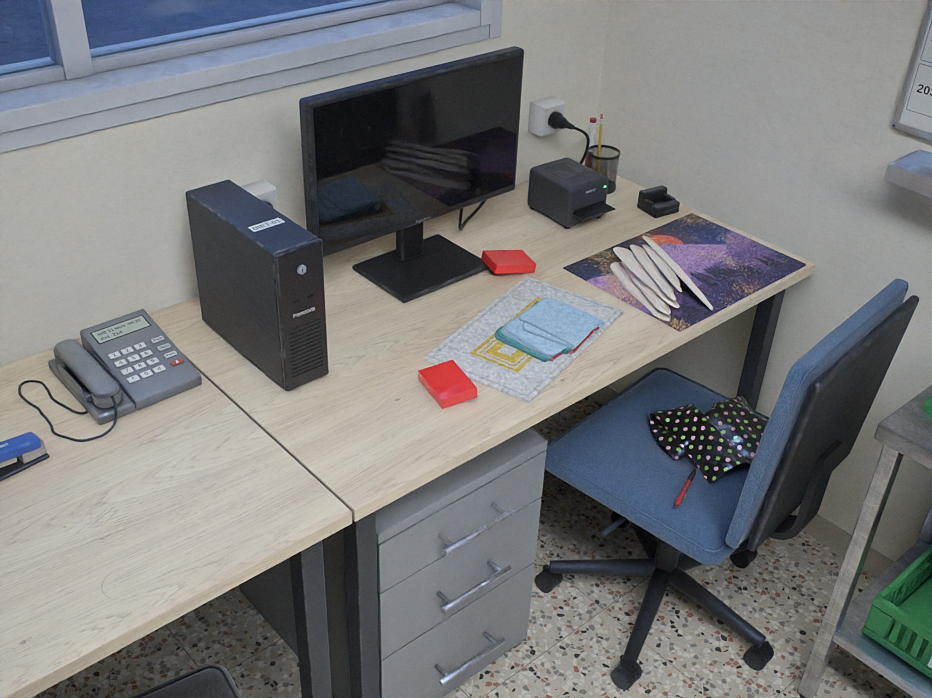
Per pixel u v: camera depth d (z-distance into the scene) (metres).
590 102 2.577
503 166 2.148
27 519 1.473
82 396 1.677
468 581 1.925
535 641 2.245
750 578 2.425
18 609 1.333
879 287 2.166
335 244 1.930
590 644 2.243
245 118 1.920
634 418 2.171
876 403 2.274
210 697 1.560
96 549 1.428
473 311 1.994
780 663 2.217
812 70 2.107
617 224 2.333
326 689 1.750
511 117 2.096
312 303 1.690
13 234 1.719
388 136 1.897
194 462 1.590
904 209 2.060
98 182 1.780
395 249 2.171
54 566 1.398
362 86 1.818
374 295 2.032
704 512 1.940
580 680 2.162
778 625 2.307
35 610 1.333
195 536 1.455
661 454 2.072
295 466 1.590
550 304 1.964
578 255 2.201
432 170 2.013
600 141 2.461
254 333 1.761
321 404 1.726
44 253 1.772
